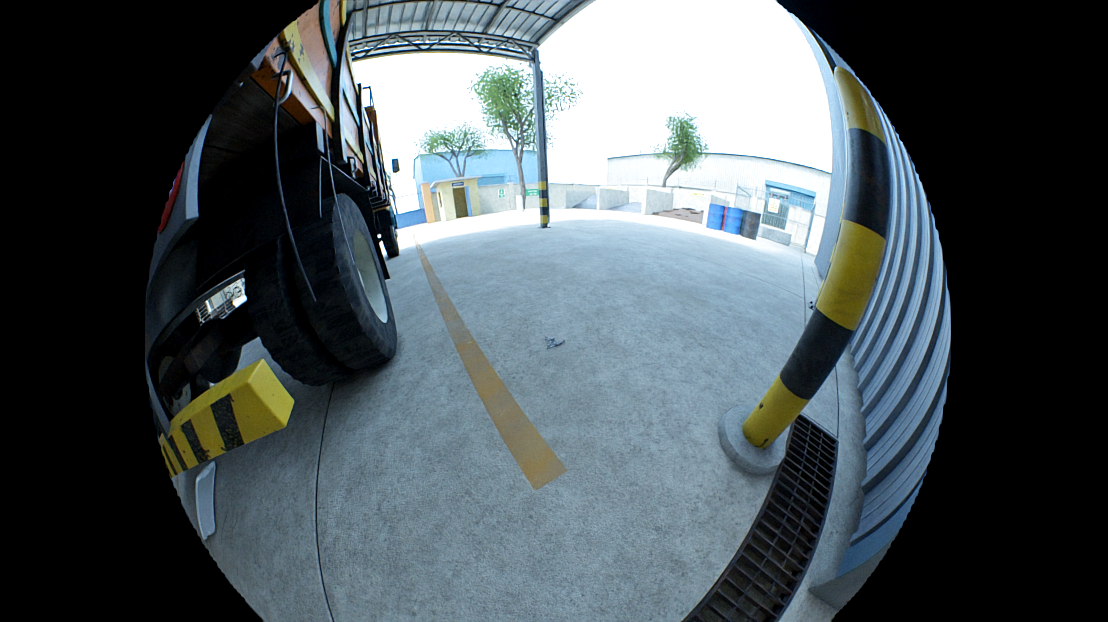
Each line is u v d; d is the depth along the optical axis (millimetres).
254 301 335
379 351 701
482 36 1823
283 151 206
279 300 389
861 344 499
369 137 1038
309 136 233
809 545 177
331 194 661
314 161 281
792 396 344
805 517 248
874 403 263
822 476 307
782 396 370
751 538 290
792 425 491
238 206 177
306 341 483
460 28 1569
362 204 928
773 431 398
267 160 185
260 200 217
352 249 594
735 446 470
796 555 186
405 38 1358
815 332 283
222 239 162
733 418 546
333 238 466
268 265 355
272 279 366
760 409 443
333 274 476
